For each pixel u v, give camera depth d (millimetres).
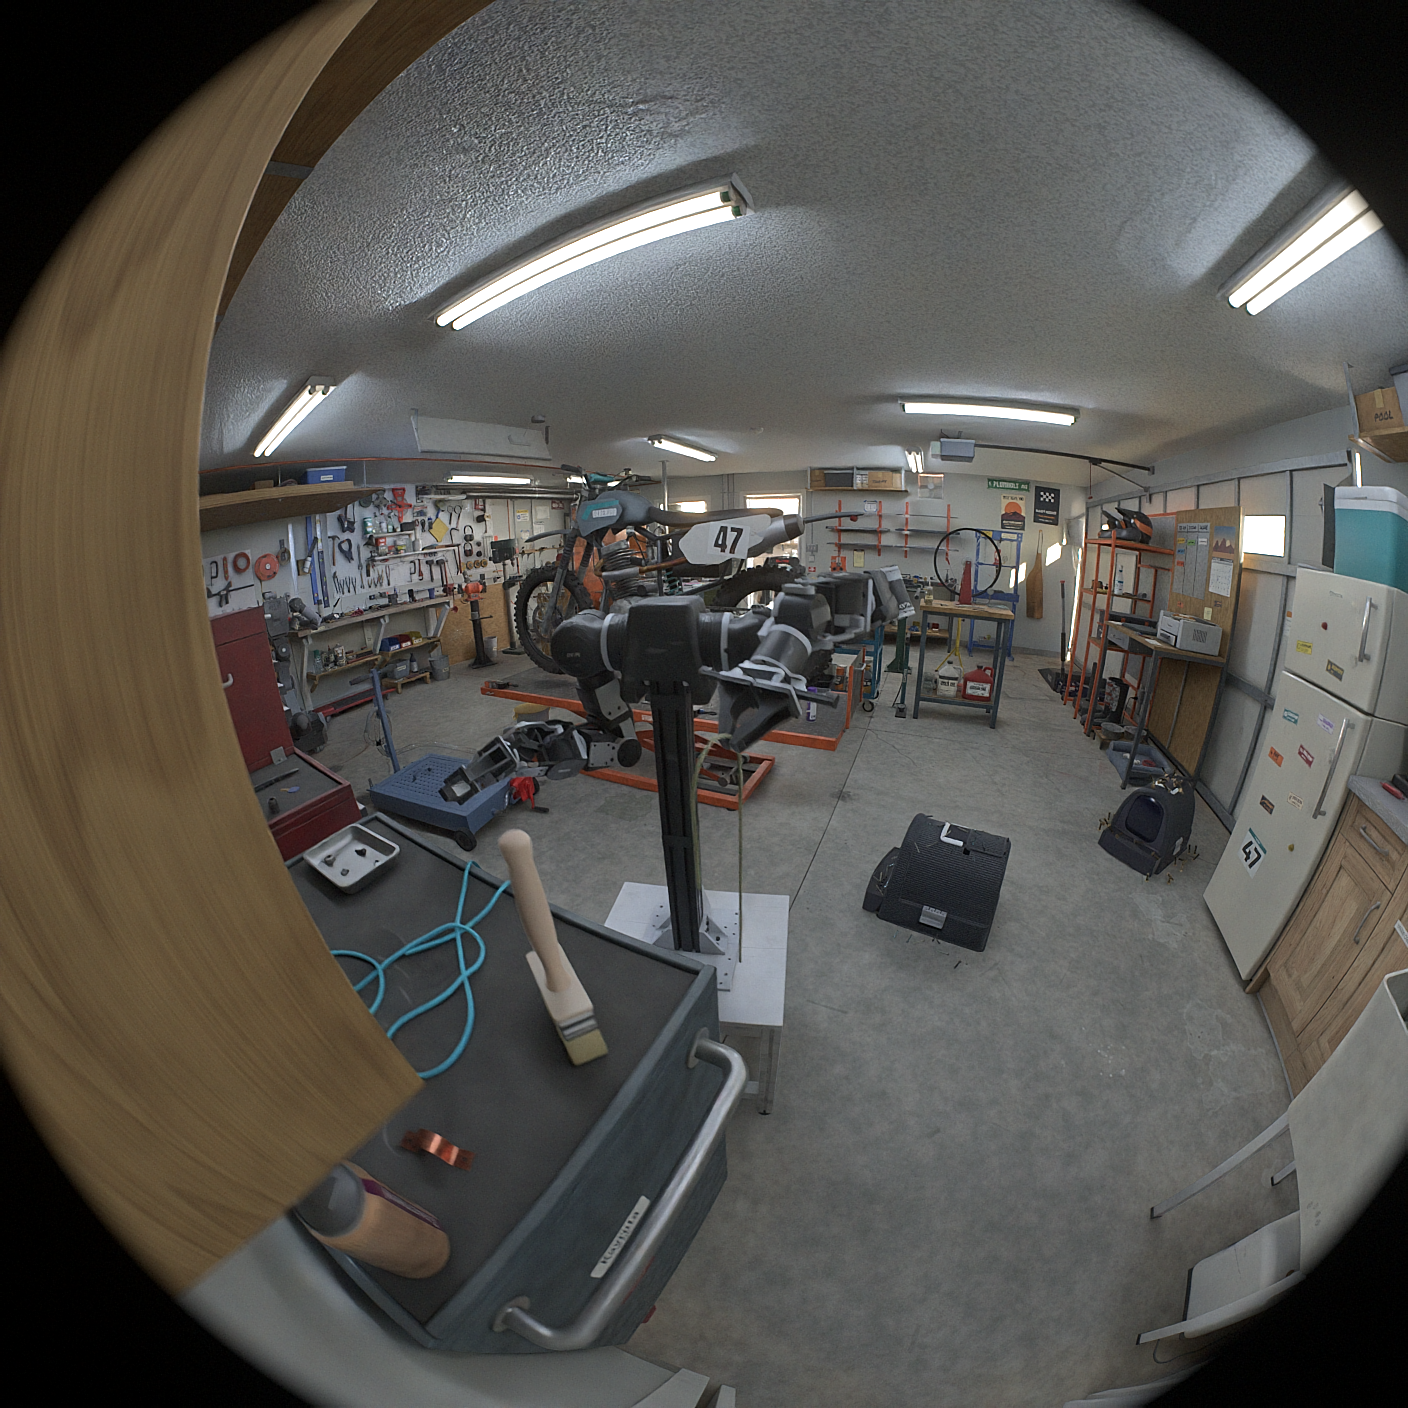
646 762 3023
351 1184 122
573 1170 240
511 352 1801
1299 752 882
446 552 5276
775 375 2459
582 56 281
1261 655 1607
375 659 4323
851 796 2574
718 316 1662
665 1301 477
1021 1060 1007
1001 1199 624
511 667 5441
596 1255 254
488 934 487
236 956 69
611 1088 322
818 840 2199
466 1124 264
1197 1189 313
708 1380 263
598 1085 323
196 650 64
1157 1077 772
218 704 70
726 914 1116
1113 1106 754
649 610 725
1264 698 1546
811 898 1820
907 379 2336
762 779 2791
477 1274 137
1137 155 276
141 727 51
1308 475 981
